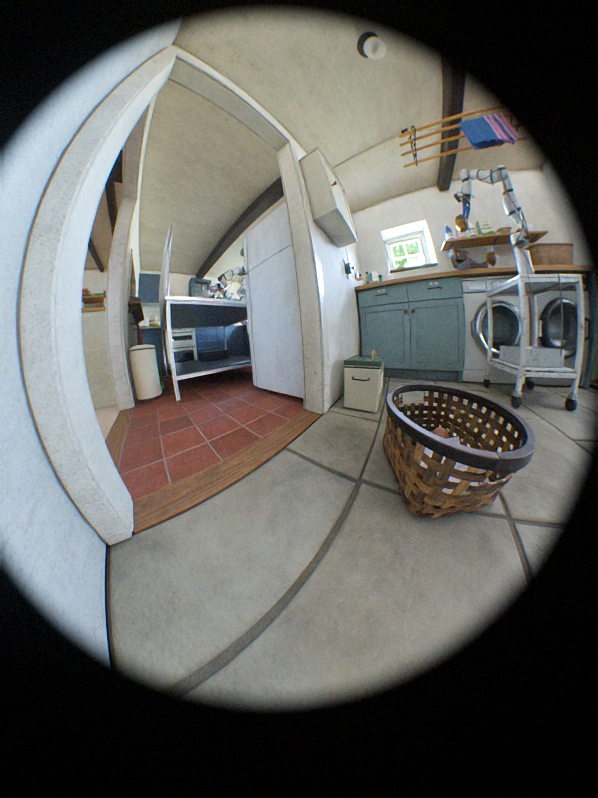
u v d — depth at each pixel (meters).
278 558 0.172
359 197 1.244
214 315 1.882
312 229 0.688
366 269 1.632
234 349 3.446
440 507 0.136
